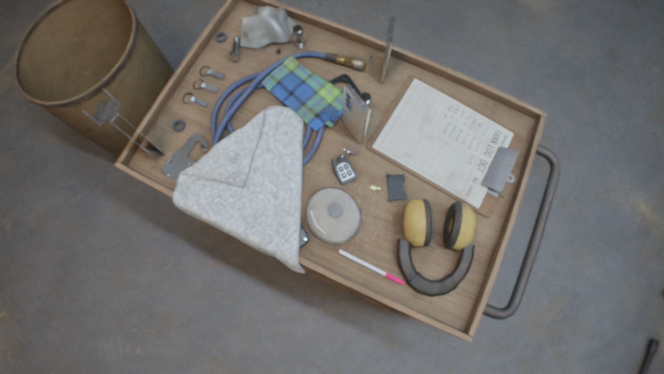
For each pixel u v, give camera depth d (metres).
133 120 1.245
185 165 0.822
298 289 1.494
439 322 0.706
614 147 1.665
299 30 0.847
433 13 1.876
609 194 1.598
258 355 1.422
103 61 1.452
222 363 1.412
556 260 1.517
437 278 0.758
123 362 1.406
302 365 1.411
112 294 1.483
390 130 0.844
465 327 0.729
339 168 0.809
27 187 1.618
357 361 1.415
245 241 0.763
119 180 1.625
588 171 1.630
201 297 1.484
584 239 1.541
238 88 0.882
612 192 1.601
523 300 1.473
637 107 1.731
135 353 1.417
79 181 1.625
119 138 1.292
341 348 1.429
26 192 1.611
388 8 1.883
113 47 1.420
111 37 1.365
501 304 1.470
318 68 0.896
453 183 0.809
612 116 1.713
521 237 1.547
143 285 1.496
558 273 1.501
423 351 1.423
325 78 0.888
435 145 0.833
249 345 1.432
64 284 1.492
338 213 0.737
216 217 0.759
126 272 1.510
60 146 1.676
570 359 1.399
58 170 1.641
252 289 1.494
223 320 1.459
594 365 1.388
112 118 0.632
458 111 0.857
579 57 1.811
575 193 1.601
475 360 1.409
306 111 0.847
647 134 1.687
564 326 1.438
